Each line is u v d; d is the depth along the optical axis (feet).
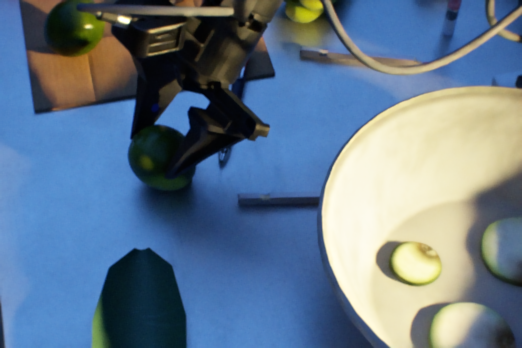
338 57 3.228
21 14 3.322
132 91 3.121
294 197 2.857
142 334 2.586
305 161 2.982
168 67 2.809
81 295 2.673
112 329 2.562
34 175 2.920
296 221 2.844
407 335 2.611
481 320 2.612
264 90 3.156
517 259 2.734
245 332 2.618
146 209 2.855
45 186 2.896
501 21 2.523
